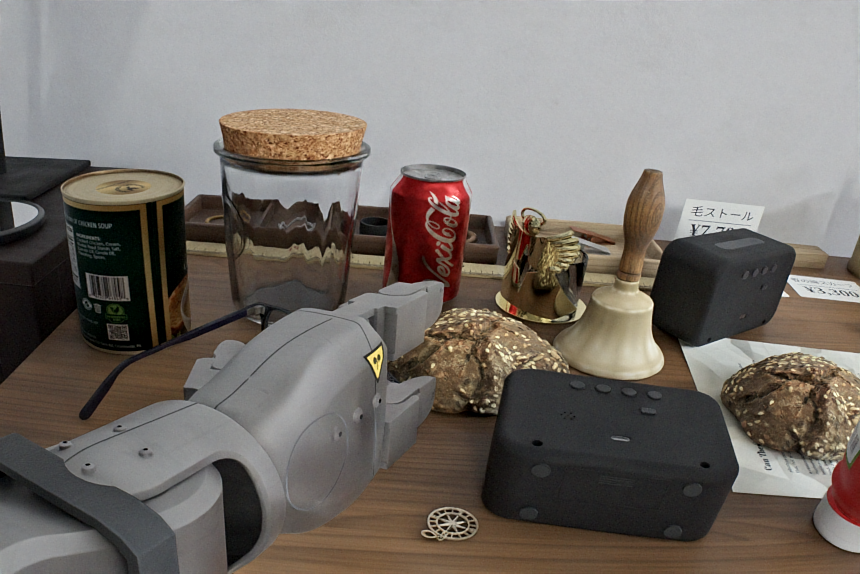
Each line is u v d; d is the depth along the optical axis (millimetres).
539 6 690
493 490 340
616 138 753
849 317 614
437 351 444
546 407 356
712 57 706
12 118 758
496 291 613
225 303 551
